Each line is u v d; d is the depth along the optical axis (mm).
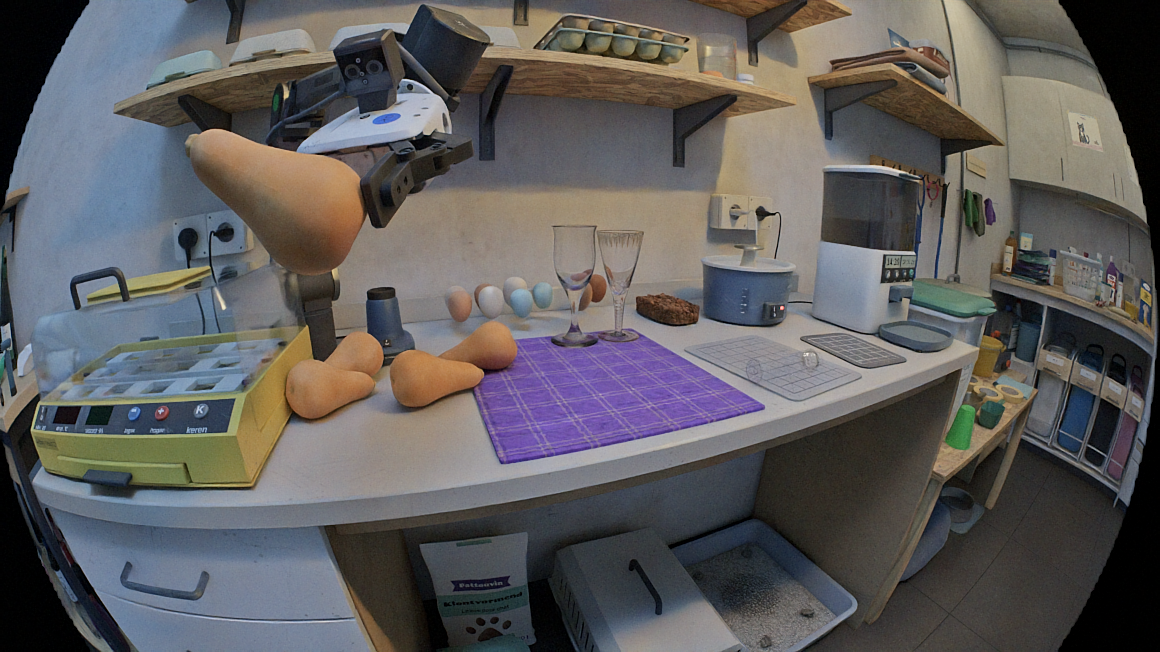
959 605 881
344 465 383
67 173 495
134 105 412
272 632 358
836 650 895
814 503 1153
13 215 357
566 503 1153
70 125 456
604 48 685
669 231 1051
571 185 945
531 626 1032
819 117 1127
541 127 891
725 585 1159
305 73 552
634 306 1021
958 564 1056
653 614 836
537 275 971
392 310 689
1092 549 630
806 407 501
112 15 405
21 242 425
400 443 430
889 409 912
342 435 438
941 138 1374
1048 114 1289
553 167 922
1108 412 989
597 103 915
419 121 273
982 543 1104
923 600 966
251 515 308
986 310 792
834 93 1079
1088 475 1075
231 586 331
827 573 1081
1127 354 1013
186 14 540
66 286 562
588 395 542
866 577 939
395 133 260
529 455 410
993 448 1567
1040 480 1304
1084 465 1129
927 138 1343
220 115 617
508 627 992
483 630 972
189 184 665
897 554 864
